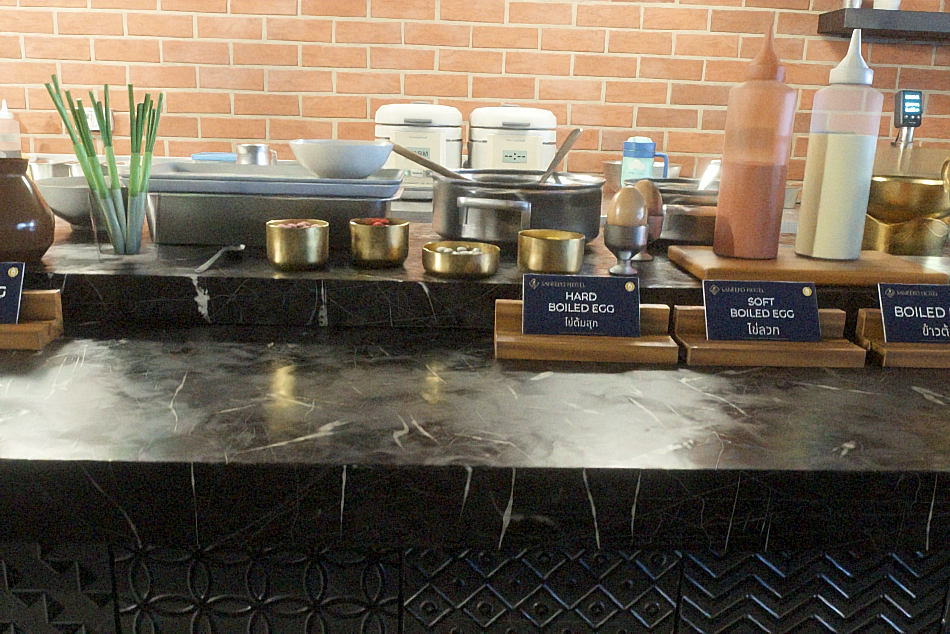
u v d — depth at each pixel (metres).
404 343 0.788
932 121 2.814
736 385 0.698
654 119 2.778
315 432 0.569
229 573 0.569
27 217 0.830
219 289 0.823
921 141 2.831
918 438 0.593
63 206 1.035
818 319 0.786
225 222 0.979
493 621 0.587
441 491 0.527
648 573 0.581
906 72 2.767
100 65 2.668
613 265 0.949
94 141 2.727
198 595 0.573
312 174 1.120
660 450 0.558
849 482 0.536
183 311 0.827
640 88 2.750
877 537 0.547
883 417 0.633
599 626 0.591
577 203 1.019
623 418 0.614
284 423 0.583
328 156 0.989
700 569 0.582
